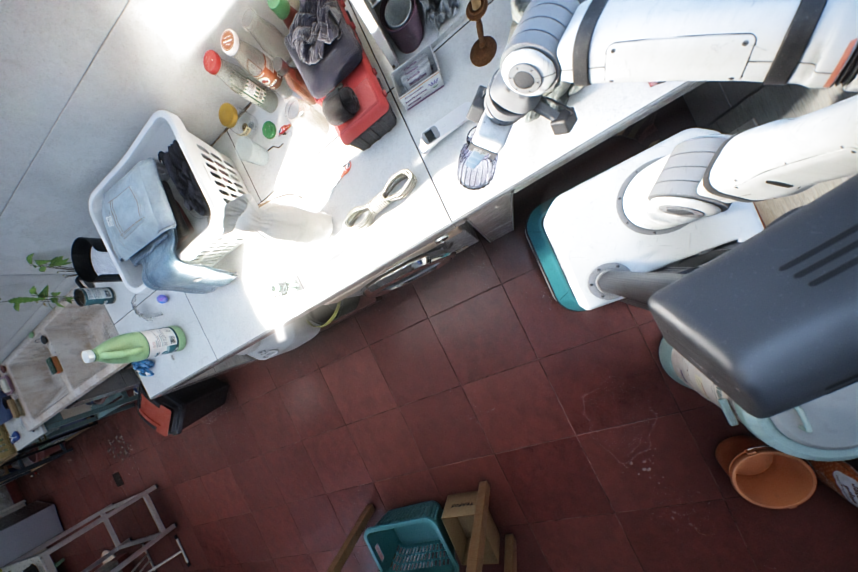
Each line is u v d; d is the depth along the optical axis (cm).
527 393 173.3
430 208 84.3
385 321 197.7
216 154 97.9
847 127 31.3
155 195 88.5
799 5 22.7
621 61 31.3
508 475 185.5
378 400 209.8
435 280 181.3
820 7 22.0
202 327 125.3
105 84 76.7
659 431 154.0
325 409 227.9
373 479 222.7
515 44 34.8
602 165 144.3
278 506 264.0
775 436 92.5
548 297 161.3
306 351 225.2
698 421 147.7
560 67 35.1
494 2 71.6
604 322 154.3
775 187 42.9
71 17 62.8
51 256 124.7
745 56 26.2
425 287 184.2
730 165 45.2
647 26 28.5
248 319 115.5
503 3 71.0
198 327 126.1
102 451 354.0
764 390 17.7
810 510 138.4
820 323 16.6
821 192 94.6
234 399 261.5
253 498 274.0
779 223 20.0
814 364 16.8
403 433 207.0
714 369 20.2
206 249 99.1
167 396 221.1
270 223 73.7
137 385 268.8
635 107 65.8
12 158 83.1
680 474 153.9
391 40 79.2
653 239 73.3
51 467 408.0
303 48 67.5
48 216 105.9
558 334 162.5
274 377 240.9
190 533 318.3
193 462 296.7
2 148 79.7
